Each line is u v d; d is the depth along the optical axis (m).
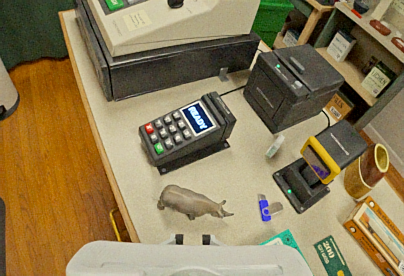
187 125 0.457
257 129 0.571
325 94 0.543
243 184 0.478
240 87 0.637
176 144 0.437
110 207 1.283
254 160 0.518
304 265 0.182
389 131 1.938
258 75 0.550
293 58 0.513
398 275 0.392
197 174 0.469
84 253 0.174
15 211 1.141
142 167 0.452
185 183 0.453
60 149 1.404
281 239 0.387
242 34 0.595
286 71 0.505
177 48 0.512
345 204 0.503
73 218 1.203
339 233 0.459
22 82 1.624
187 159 0.479
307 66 0.530
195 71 0.583
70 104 1.608
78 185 1.312
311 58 0.556
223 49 0.574
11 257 1.018
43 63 1.774
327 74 0.532
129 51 0.462
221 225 0.421
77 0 0.556
